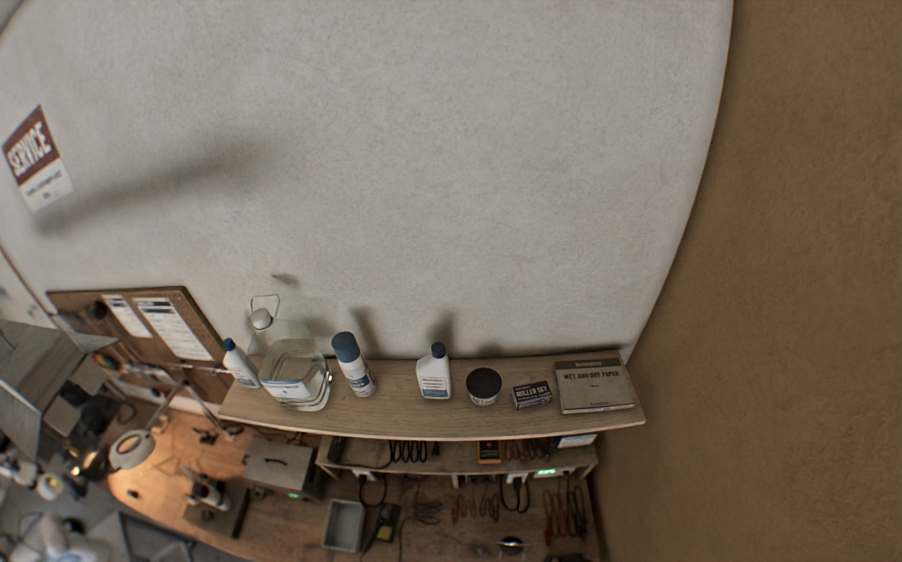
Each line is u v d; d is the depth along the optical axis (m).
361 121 0.485
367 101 0.464
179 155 0.507
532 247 0.630
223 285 0.731
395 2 0.366
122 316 0.826
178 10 0.332
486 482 1.037
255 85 0.437
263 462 0.984
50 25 0.261
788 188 0.299
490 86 0.445
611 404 0.672
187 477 1.037
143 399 1.389
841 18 0.133
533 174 0.534
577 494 0.999
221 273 0.705
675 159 0.490
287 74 0.430
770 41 0.258
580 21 0.369
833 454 0.195
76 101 0.391
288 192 0.568
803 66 0.218
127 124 0.450
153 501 0.923
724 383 0.449
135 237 0.637
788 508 0.240
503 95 0.453
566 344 0.818
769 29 0.250
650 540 0.588
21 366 0.152
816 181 0.247
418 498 1.054
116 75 0.380
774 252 0.340
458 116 0.478
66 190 0.530
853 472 0.157
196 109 0.452
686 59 0.376
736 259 0.429
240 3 0.345
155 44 0.361
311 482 0.971
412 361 0.865
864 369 0.177
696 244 0.544
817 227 0.256
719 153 0.441
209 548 1.366
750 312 0.395
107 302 0.786
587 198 0.556
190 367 0.921
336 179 0.551
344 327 0.803
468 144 0.507
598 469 1.017
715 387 0.473
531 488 1.048
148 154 0.498
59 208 0.567
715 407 0.465
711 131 0.445
